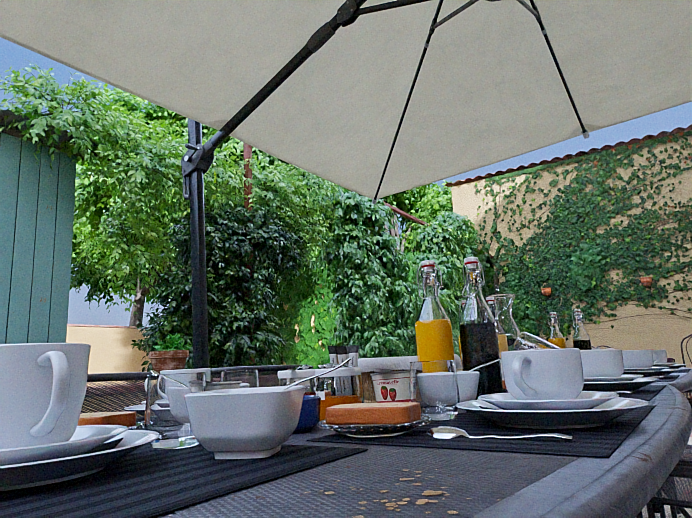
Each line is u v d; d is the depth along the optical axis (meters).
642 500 0.357
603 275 9.111
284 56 2.570
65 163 3.523
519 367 0.592
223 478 0.393
